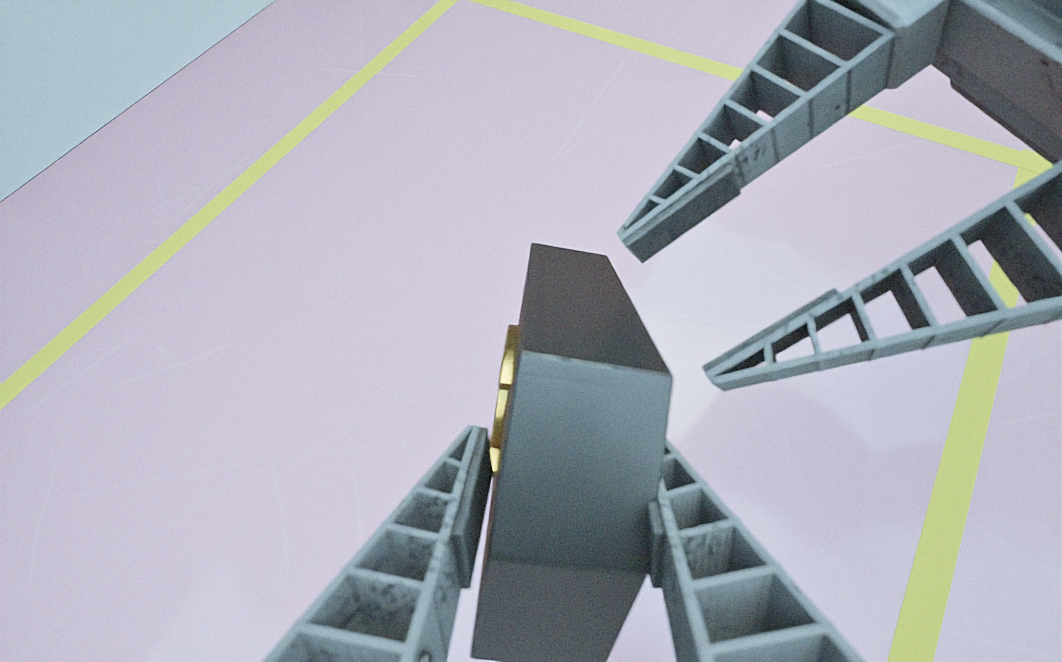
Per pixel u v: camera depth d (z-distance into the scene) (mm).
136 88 555
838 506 317
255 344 402
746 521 317
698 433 345
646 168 464
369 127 516
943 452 328
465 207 456
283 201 474
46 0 464
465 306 406
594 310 117
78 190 500
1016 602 287
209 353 401
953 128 462
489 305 405
